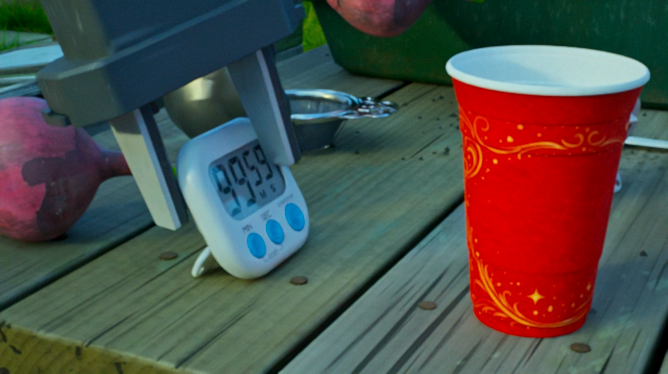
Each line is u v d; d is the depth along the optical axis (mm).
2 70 2806
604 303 478
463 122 431
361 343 437
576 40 800
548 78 466
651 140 705
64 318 456
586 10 788
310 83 871
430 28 842
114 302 472
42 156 500
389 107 689
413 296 482
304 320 458
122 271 504
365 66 881
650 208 597
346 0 739
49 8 454
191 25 453
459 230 560
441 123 762
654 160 683
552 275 430
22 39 5282
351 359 424
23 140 499
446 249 535
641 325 457
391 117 775
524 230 423
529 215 420
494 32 823
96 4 430
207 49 459
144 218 571
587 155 411
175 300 475
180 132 729
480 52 459
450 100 825
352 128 745
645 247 542
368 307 470
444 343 439
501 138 412
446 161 676
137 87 442
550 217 419
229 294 482
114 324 451
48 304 469
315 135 682
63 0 438
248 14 468
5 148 497
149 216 574
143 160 471
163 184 471
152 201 486
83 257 522
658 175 654
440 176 647
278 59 3685
